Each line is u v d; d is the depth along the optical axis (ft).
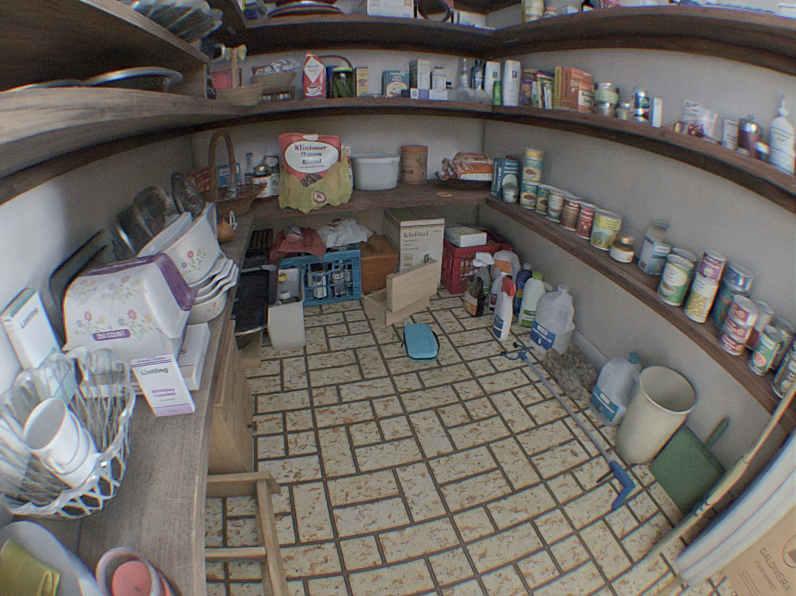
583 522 2.515
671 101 2.476
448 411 3.918
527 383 4.286
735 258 2.178
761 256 1.856
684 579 1.561
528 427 3.648
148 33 0.904
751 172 1.438
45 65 0.622
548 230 4.143
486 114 6.002
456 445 3.485
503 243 6.283
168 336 1.530
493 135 6.148
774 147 1.166
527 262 5.830
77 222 1.926
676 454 2.598
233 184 4.584
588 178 4.093
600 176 3.871
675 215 2.863
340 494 2.956
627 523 2.381
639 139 2.993
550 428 3.607
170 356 1.415
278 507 2.770
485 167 5.553
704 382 2.621
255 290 4.528
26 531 0.527
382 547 2.485
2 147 0.307
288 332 4.737
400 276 5.027
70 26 0.468
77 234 1.934
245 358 4.395
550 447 3.371
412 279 5.221
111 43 0.820
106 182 2.378
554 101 3.890
